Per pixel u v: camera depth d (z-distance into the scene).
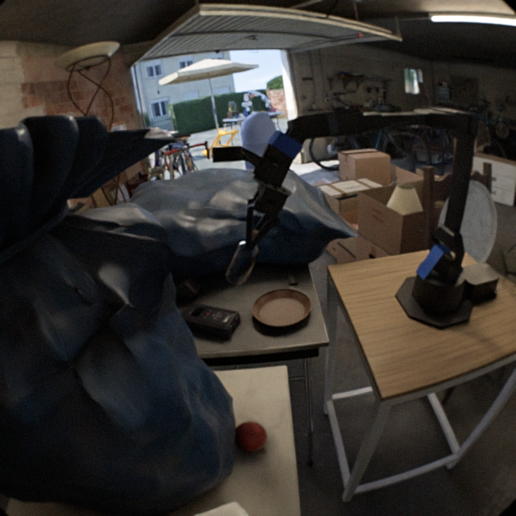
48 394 0.193
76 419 0.215
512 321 0.547
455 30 2.726
